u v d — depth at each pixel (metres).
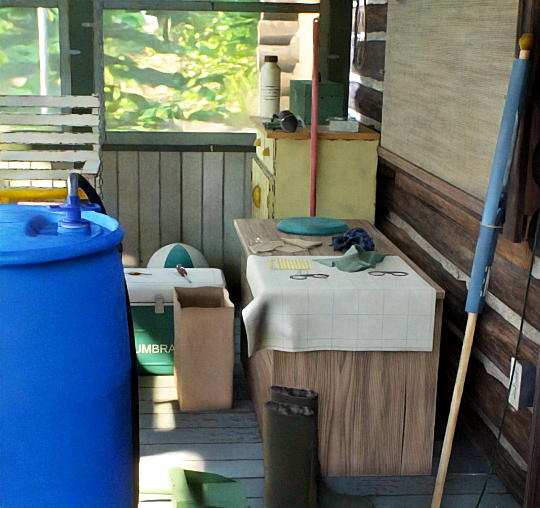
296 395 2.849
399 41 3.923
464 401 3.476
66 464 1.861
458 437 3.526
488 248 2.692
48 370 1.799
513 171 2.731
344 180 4.388
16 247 1.777
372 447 3.183
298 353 3.080
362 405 3.142
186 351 3.653
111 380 1.915
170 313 4.009
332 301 3.026
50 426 1.824
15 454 1.807
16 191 2.406
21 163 5.091
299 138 4.310
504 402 3.011
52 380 1.807
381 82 4.644
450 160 3.255
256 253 3.493
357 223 4.081
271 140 4.410
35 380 1.790
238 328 4.747
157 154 5.132
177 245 4.975
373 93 4.779
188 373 3.680
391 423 3.166
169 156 5.140
